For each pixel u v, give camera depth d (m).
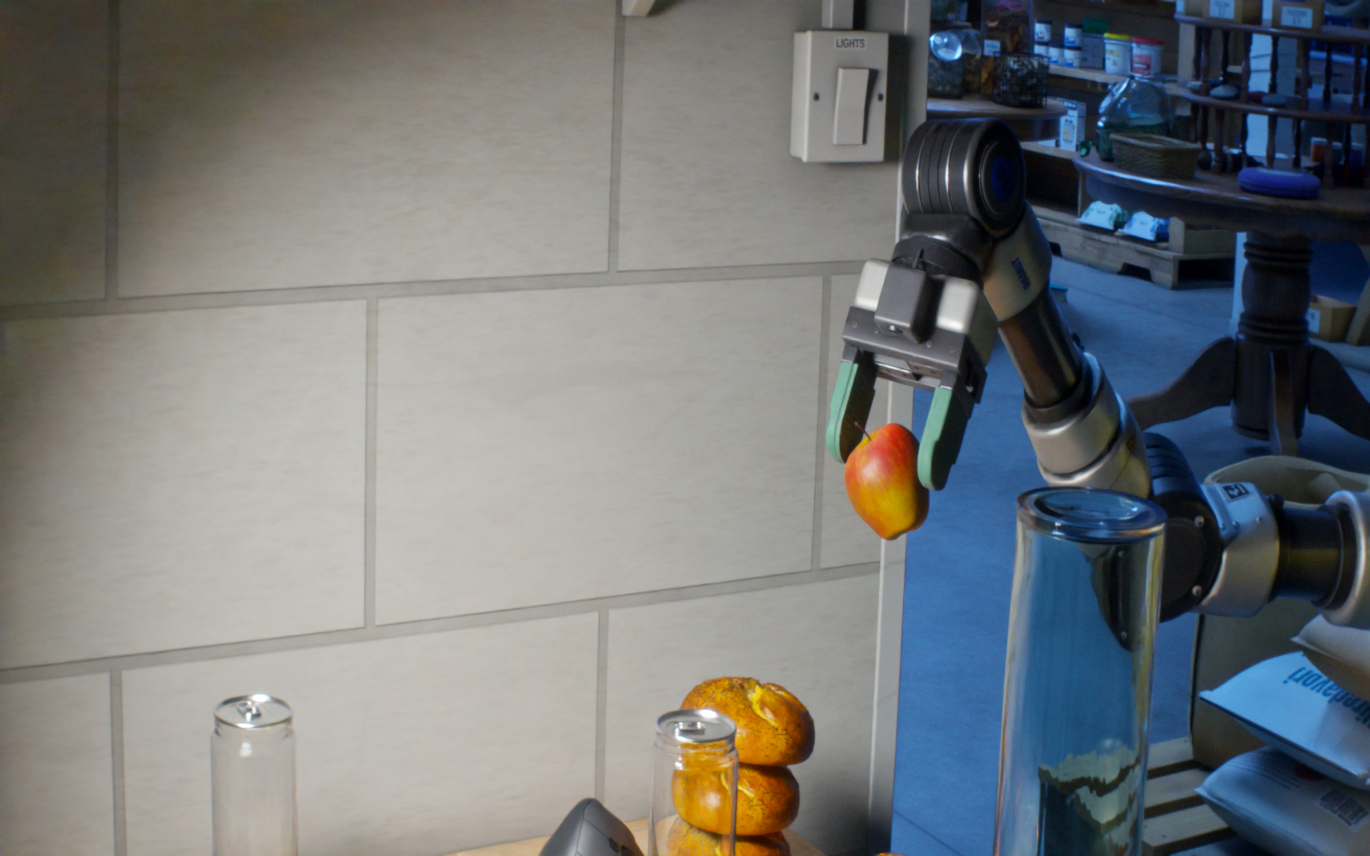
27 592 1.633
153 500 1.678
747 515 1.970
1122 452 1.658
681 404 1.917
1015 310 1.589
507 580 1.853
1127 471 1.663
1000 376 8.380
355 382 1.754
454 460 1.811
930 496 6.620
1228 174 7.157
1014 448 7.270
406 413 1.782
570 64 1.813
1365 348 9.103
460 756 1.854
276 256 1.703
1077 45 11.343
